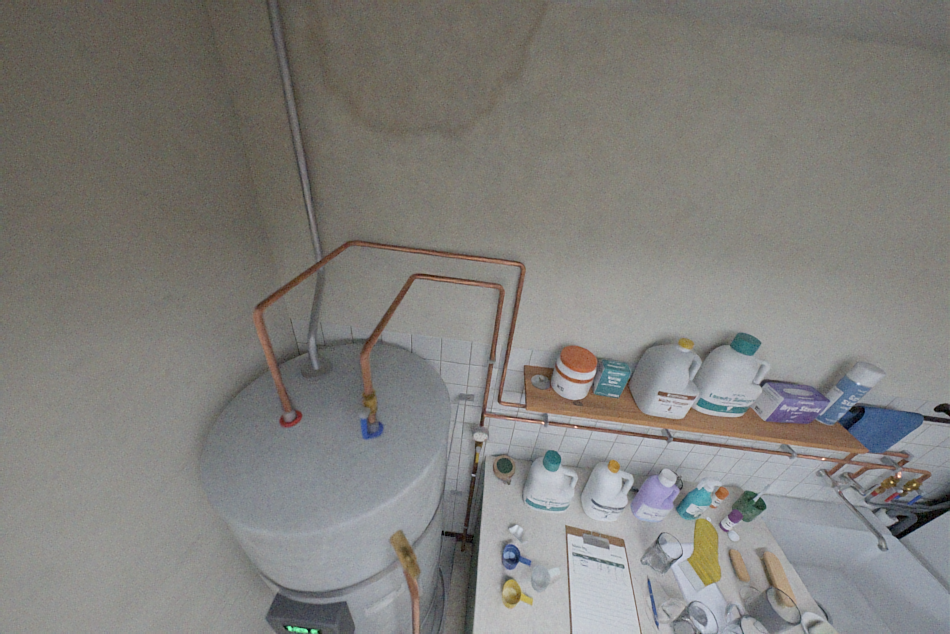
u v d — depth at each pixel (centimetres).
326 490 61.1
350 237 93.4
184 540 79.5
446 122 76.3
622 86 70.4
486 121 75.6
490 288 99.1
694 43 65.8
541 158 79.0
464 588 170.8
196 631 87.1
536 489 117.2
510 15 65.5
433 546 96.5
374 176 84.0
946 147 72.1
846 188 77.8
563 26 65.8
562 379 99.4
